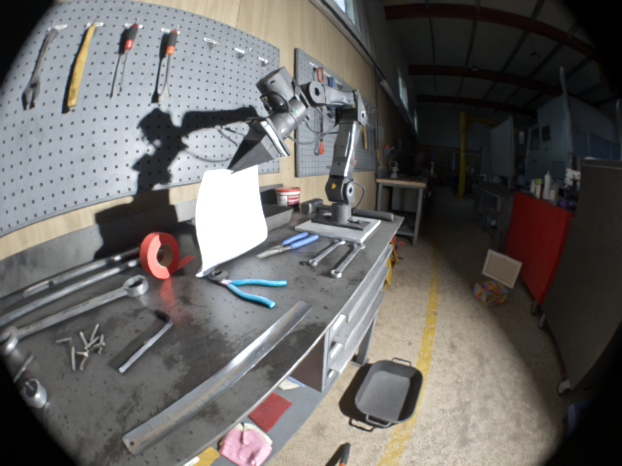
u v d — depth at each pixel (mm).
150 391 124
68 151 264
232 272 399
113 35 236
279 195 918
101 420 56
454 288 1652
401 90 4913
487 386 619
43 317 119
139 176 489
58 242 269
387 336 1227
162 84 467
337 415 706
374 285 644
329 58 1359
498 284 1380
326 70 1280
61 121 215
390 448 479
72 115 242
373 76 2356
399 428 576
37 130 147
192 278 365
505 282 1502
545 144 2507
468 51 3770
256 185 490
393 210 4017
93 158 343
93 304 208
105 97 318
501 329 993
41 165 189
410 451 434
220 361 191
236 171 392
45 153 194
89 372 101
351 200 632
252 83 789
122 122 395
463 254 2335
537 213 1167
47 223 243
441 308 1417
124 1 183
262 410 598
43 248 219
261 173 955
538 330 790
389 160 3511
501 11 1394
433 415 591
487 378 671
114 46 262
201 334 229
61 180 261
